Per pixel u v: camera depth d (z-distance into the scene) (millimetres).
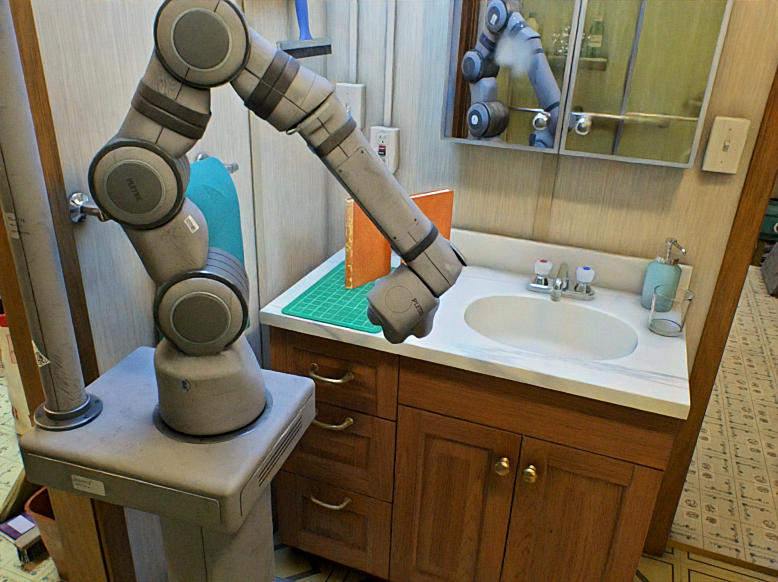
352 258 1534
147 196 759
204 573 969
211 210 1160
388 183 840
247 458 864
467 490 1471
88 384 1098
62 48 940
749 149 1431
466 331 1400
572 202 1615
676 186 1514
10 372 2159
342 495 1621
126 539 1275
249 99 760
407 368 1397
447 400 1392
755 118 1404
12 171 763
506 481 1419
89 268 1067
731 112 1416
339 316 1435
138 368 1054
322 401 1523
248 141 1431
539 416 1325
